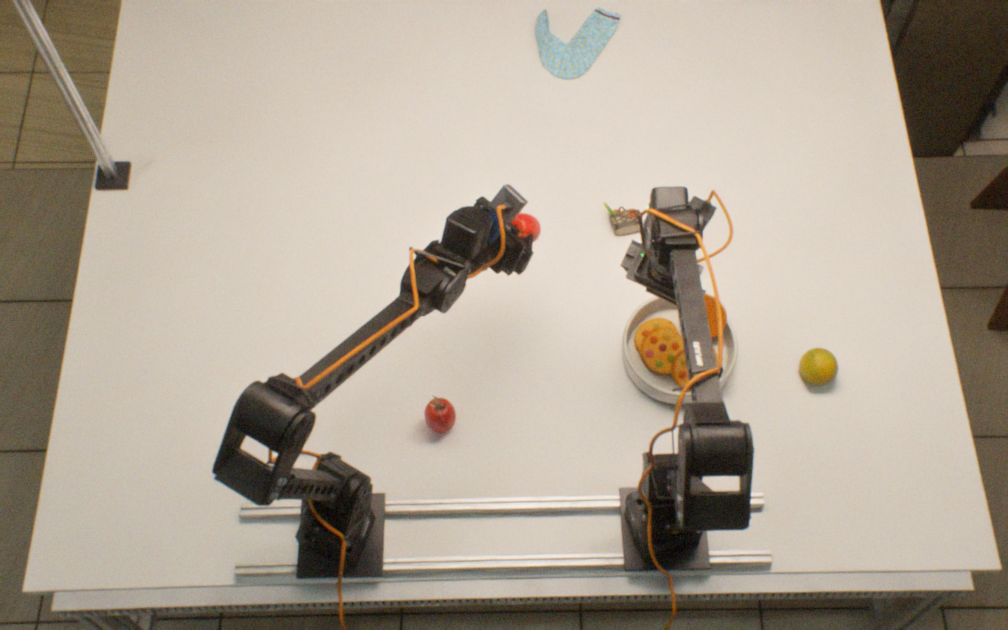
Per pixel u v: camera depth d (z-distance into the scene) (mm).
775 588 1959
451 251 1808
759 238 2263
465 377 2132
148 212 2295
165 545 1994
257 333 2175
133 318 2190
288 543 1994
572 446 2071
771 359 2147
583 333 2172
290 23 2509
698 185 2319
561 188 2318
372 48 2478
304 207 2299
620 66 2454
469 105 2410
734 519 1482
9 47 3444
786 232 2269
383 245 2260
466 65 2457
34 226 3169
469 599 1963
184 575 1970
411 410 2103
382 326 1663
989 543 1991
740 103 2409
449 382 2128
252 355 2154
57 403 2113
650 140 2369
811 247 2254
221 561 1981
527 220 1967
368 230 2275
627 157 2350
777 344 2160
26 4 1902
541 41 2436
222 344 2165
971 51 2883
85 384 2129
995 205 3149
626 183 2322
